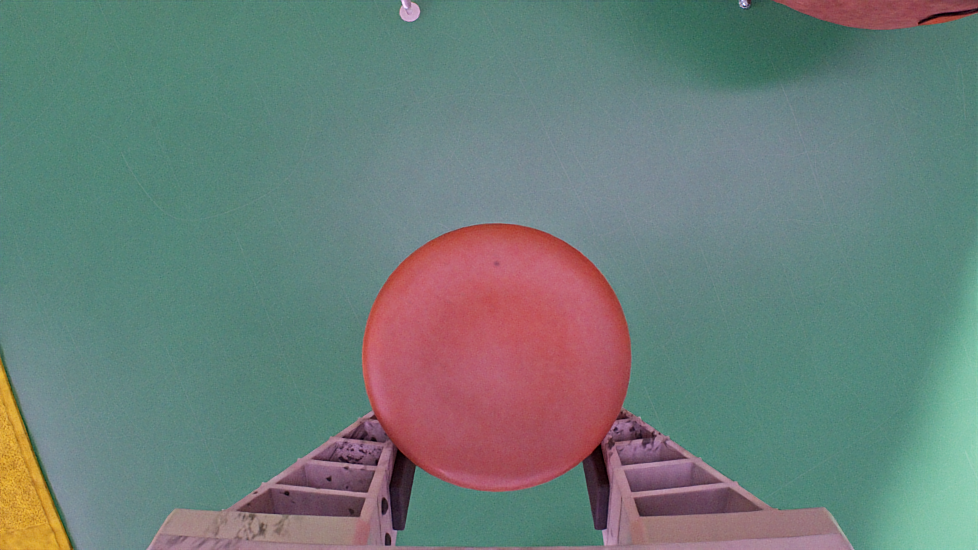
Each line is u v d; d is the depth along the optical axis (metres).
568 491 0.565
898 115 0.553
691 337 0.560
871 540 0.569
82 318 0.556
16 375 0.558
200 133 0.550
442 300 0.117
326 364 0.559
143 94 0.548
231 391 0.559
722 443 0.564
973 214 0.557
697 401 0.562
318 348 0.558
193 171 0.551
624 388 0.118
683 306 0.559
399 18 0.547
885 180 0.556
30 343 0.557
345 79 0.549
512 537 0.566
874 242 0.558
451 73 0.550
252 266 0.555
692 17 0.549
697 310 0.559
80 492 0.563
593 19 0.548
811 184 0.555
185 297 0.556
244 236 0.554
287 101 0.550
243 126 0.550
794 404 0.563
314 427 0.561
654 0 0.548
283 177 0.552
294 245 0.555
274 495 0.108
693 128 0.553
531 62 0.550
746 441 0.564
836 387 0.563
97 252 0.554
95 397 0.559
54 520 0.560
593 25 0.549
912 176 0.556
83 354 0.557
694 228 0.556
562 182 0.554
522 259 0.117
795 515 0.093
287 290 0.556
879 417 0.564
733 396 0.562
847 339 0.561
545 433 0.117
